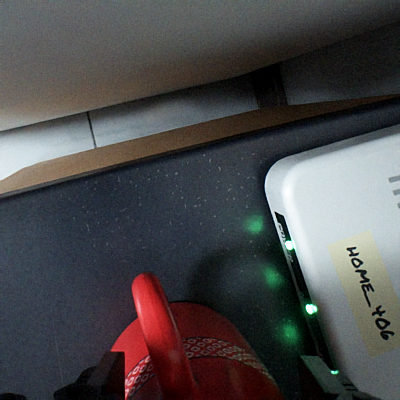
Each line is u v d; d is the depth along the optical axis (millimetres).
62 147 779
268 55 437
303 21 236
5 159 767
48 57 164
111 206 241
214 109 814
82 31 133
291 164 225
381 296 219
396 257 221
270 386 180
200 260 244
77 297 236
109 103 677
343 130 258
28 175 484
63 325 235
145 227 242
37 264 235
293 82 706
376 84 515
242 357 193
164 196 244
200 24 169
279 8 177
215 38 219
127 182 242
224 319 233
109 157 461
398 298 220
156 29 158
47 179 386
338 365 218
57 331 234
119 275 239
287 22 225
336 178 220
